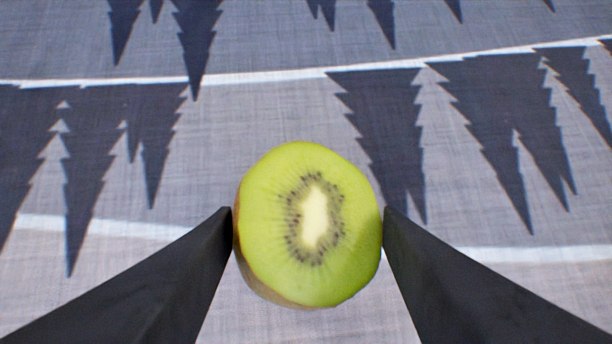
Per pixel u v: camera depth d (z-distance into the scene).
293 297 0.123
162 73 0.211
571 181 0.189
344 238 0.139
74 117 0.196
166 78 0.209
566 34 0.236
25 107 0.198
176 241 0.111
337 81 0.212
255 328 0.153
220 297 0.158
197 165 0.186
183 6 0.235
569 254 0.172
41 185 0.178
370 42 0.227
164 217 0.173
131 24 0.227
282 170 0.142
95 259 0.163
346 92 0.209
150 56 0.216
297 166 0.145
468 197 0.183
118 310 0.075
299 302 0.123
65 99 0.201
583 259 0.171
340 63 0.218
